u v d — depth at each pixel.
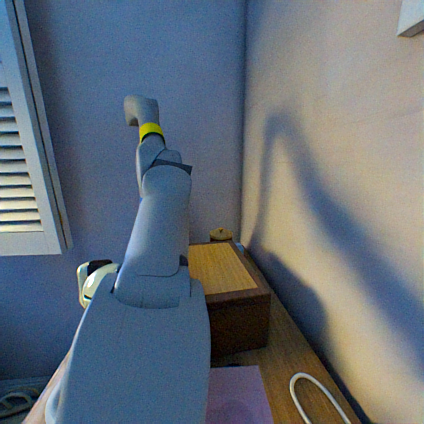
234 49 0.680
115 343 0.098
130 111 0.378
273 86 0.473
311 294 0.353
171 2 0.622
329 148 0.293
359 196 0.243
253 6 0.580
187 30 0.648
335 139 0.280
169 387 0.090
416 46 0.173
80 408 0.077
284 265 0.457
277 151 0.470
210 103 0.718
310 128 0.337
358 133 0.241
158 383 0.090
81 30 0.613
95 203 0.765
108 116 0.689
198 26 0.649
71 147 0.701
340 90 0.266
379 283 0.220
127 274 0.139
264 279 0.533
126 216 0.793
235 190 0.819
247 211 0.745
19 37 0.472
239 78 0.707
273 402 0.252
